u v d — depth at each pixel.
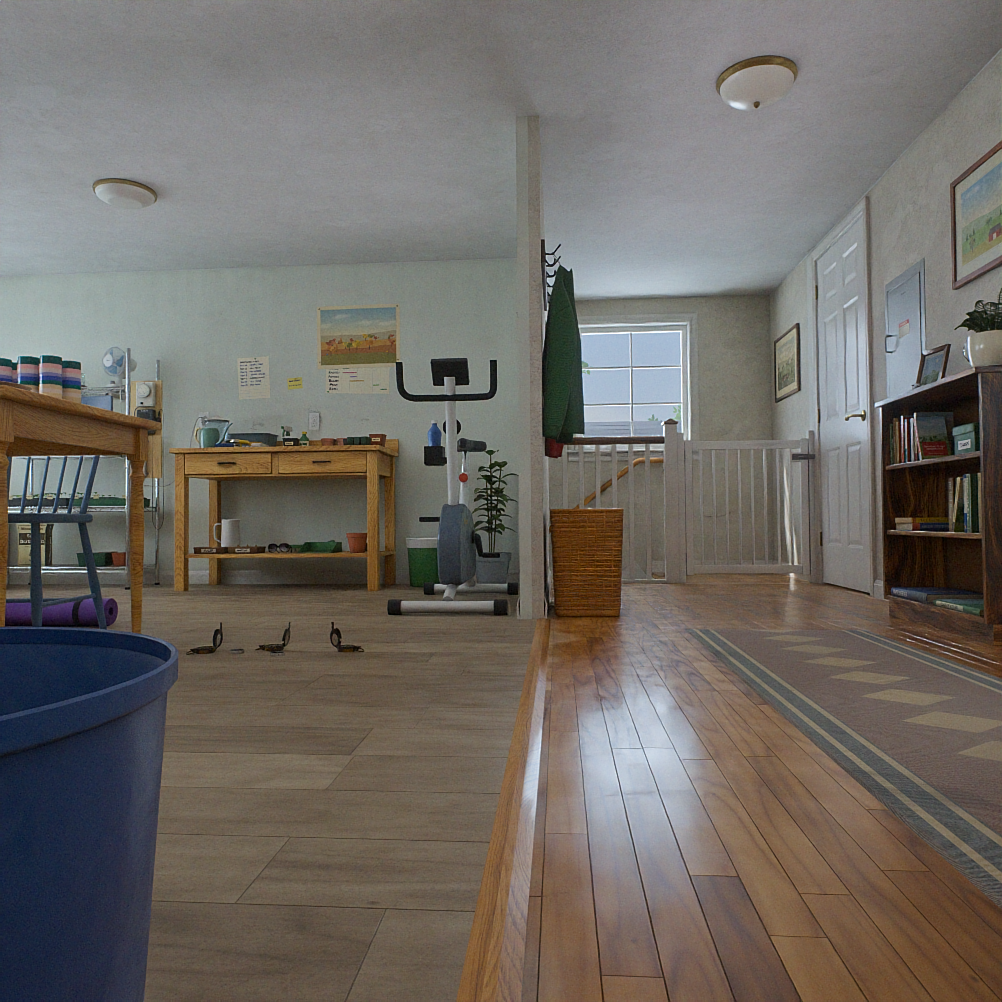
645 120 3.367
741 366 6.022
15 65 2.926
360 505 5.171
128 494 4.867
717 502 6.012
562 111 3.287
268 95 3.146
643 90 3.131
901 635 2.742
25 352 5.390
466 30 2.738
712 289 5.871
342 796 1.187
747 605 3.715
